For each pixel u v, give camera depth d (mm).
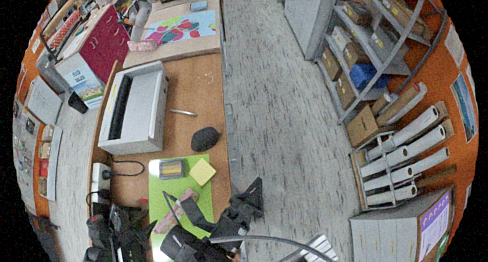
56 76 1648
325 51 1788
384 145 1222
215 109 760
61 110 1971
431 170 849
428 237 453
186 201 294
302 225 1360
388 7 733
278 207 1434
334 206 1406
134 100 693
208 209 599
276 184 1514
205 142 656
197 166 652
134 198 612
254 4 2666
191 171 645
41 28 985
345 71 1432
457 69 442
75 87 1527
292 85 1923
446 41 471
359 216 1275
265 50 2155
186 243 236
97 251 269
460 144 511
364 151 1535
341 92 1653
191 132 721
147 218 582
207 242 247
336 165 1555
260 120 1762
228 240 241
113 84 691
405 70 994
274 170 1564
